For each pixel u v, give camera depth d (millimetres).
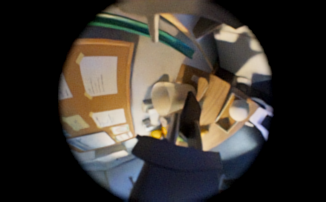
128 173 830
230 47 196
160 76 289
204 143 256
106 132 229
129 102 241
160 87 217
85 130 130
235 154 455
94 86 117
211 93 223
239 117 85
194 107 149
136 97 271
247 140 357
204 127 260
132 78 210
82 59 57
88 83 98
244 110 75
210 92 226
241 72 344
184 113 115
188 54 231
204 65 502
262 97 203
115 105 207
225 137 173
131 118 299
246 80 332
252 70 187
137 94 266
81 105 99
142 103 298
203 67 511
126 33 103
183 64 306
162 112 201
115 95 188
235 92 143
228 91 165
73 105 74
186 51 220
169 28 156
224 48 246
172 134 67
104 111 180
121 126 285
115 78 158
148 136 51
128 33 106
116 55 121
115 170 738
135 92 254
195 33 60
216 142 204
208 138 240
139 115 352
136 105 297
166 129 522
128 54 139
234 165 393
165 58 243
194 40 192
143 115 376
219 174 558
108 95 168
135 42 137
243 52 146
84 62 65
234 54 223
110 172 622
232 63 343
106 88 151
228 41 165
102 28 53
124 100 225
